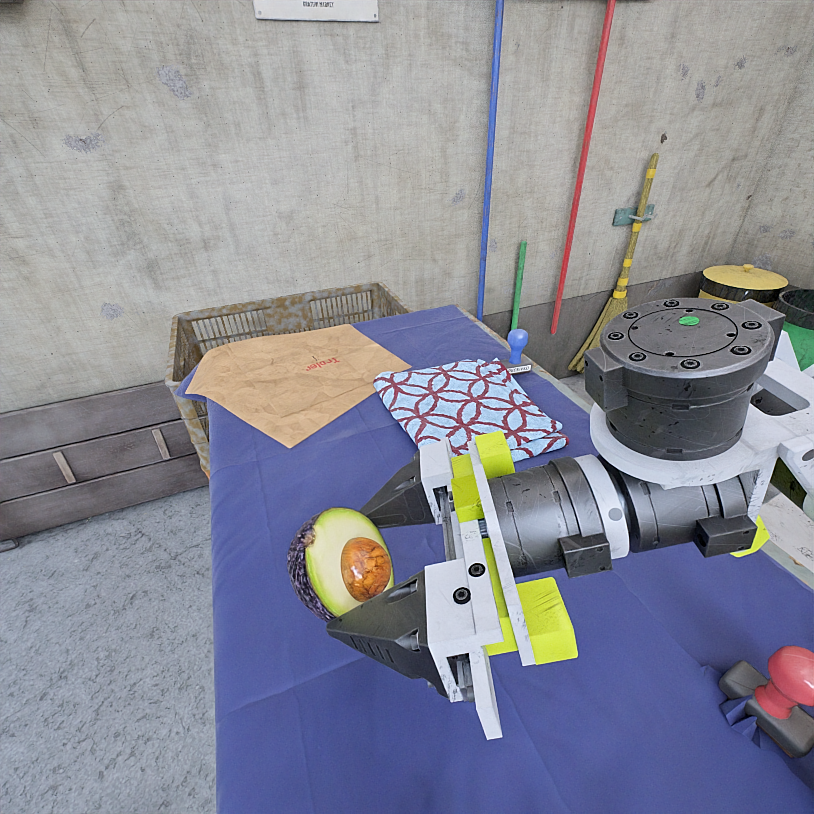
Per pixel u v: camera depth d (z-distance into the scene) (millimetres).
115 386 1345
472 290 1650
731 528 208
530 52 1289
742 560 396
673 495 216
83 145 1030
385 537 428
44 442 1295
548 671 324
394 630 197
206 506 1506
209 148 1122
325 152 1224
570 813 261
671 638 341
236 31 1026
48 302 1167
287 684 322
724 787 269
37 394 1275
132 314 1257
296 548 232
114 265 1178
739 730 288
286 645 345
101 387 1331
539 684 317
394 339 784
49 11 906
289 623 360
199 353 1270
